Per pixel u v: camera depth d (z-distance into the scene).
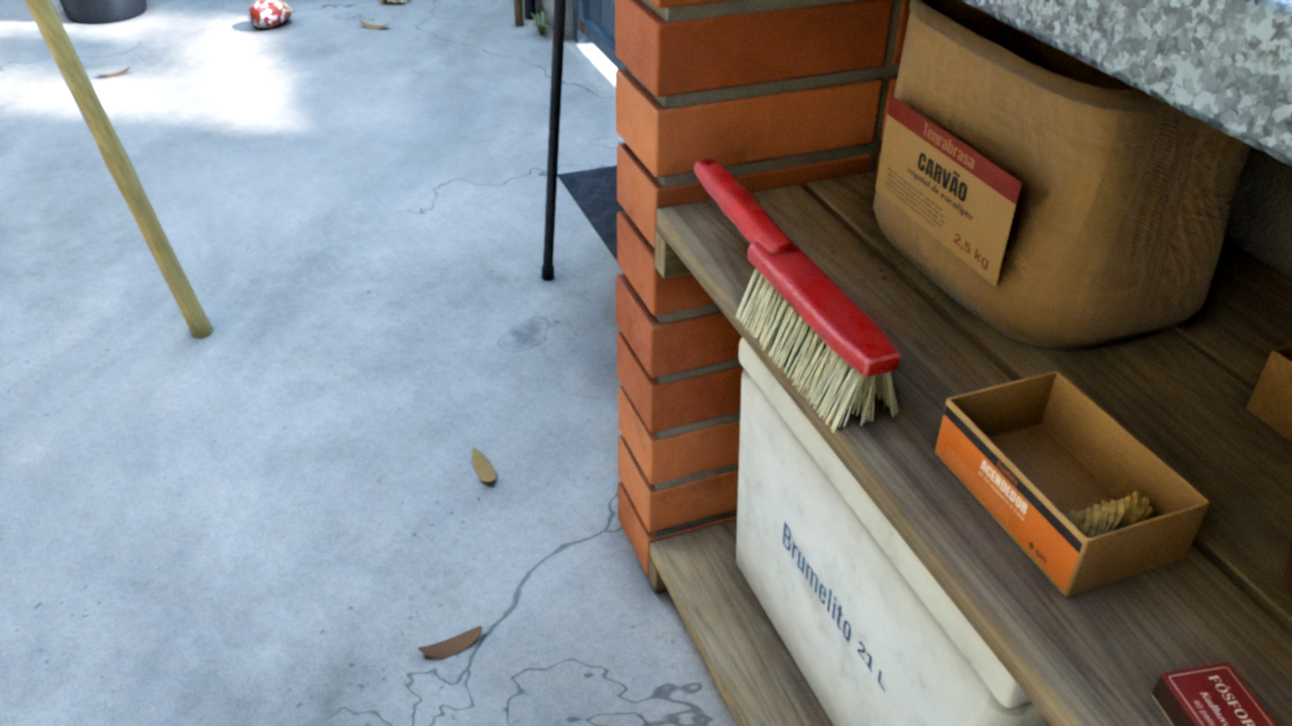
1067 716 0.515
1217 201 0.723
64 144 2.194
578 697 1.102
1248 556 0.599
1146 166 0.682
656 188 0.933
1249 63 0.282
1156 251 0.728
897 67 0.953
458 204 1.999
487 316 1.687
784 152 0.956
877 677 0.871
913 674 0.807
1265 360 0.758
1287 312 0.811
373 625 1.175
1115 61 0.326
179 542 1.275
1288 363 0.671
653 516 1.172
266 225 1.922
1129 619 0.561
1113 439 0.630
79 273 1.777
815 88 0.933
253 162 2.136
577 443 1.435
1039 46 0.898
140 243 1.862
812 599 0.968
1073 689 0.525
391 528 1.299
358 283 1.763
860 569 0.854
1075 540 0.554
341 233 1.902
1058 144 0.694
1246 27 0.281
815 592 0.956
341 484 1.362
